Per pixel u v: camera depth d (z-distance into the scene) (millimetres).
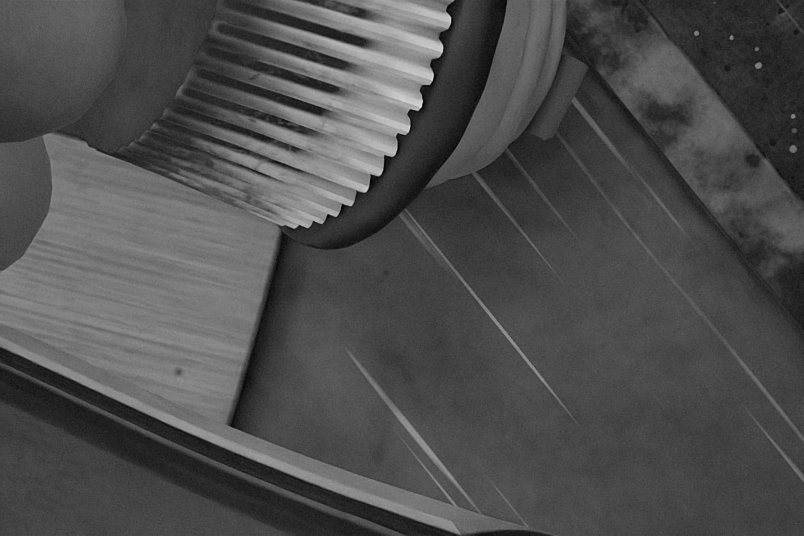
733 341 331
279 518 51
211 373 338
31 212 157
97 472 51
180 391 339
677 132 944
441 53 276
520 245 333
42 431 52
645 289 332
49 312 335
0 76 126
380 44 274
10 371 55
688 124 942
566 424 337
